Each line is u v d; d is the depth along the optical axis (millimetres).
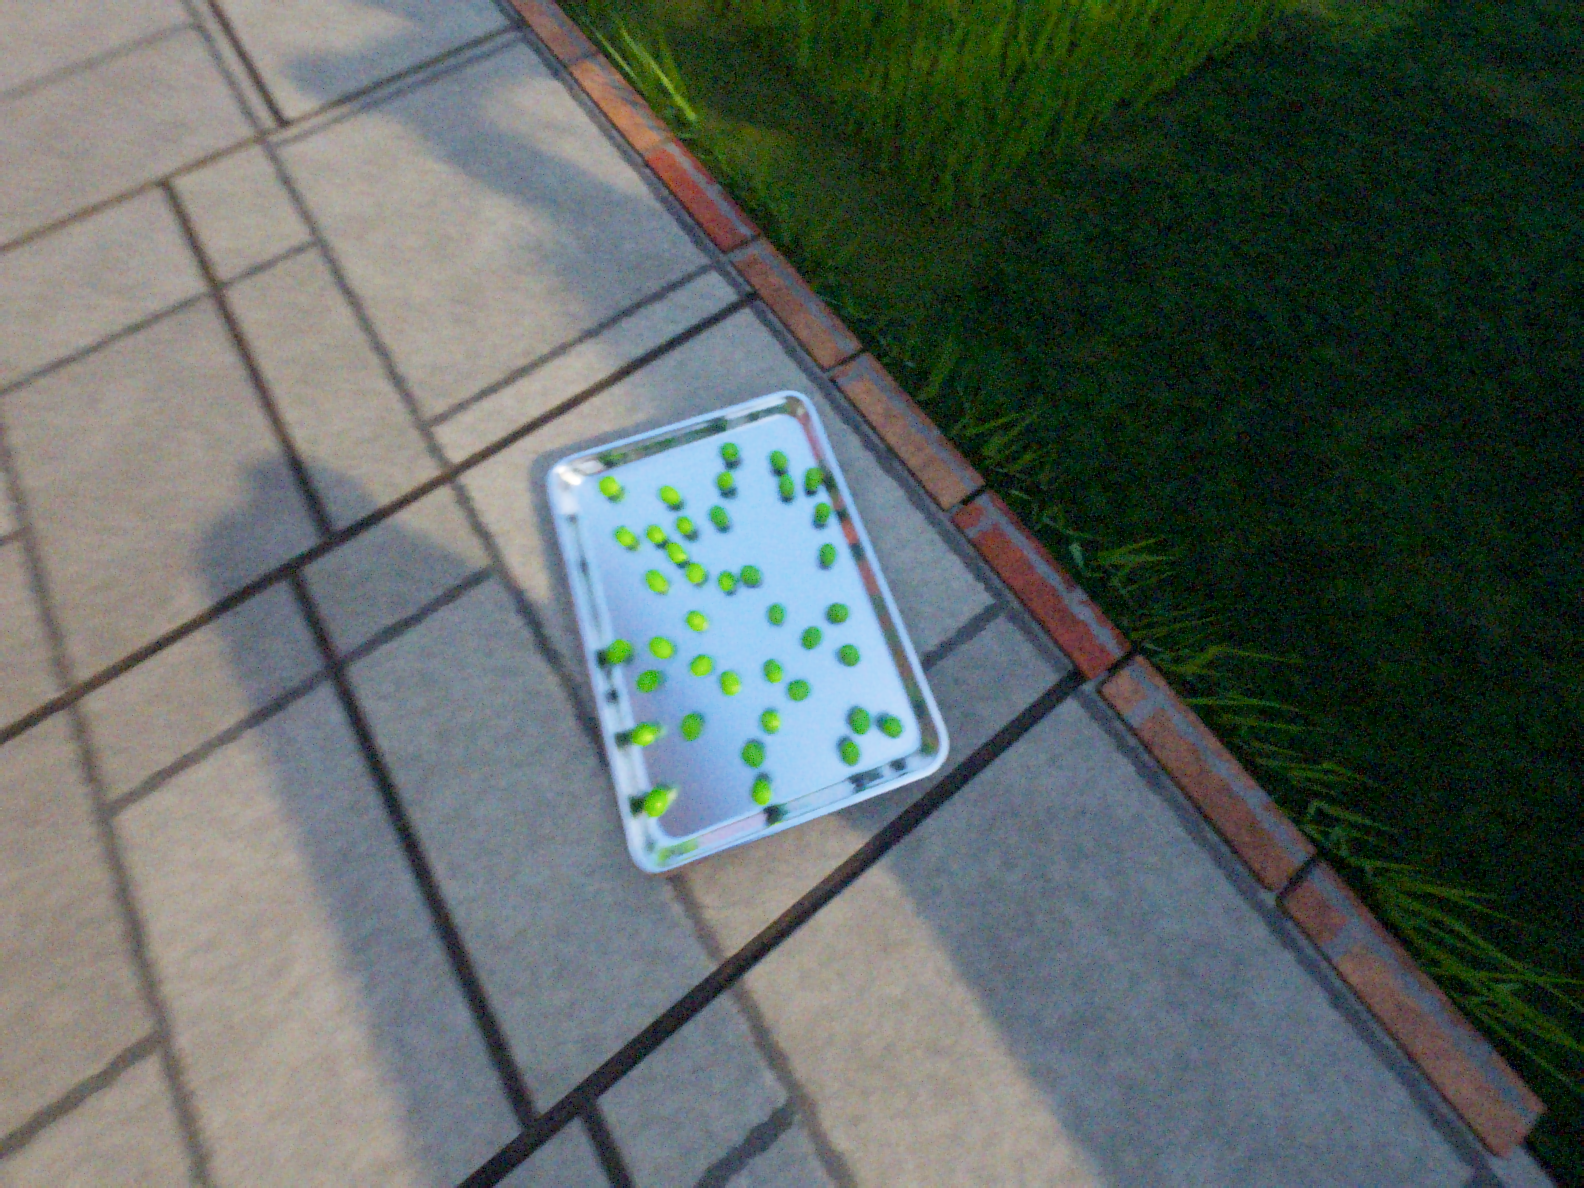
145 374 486
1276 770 377
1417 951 343
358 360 489
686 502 442
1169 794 373
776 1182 312
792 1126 319
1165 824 367
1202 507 439
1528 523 433
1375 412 465
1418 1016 329
